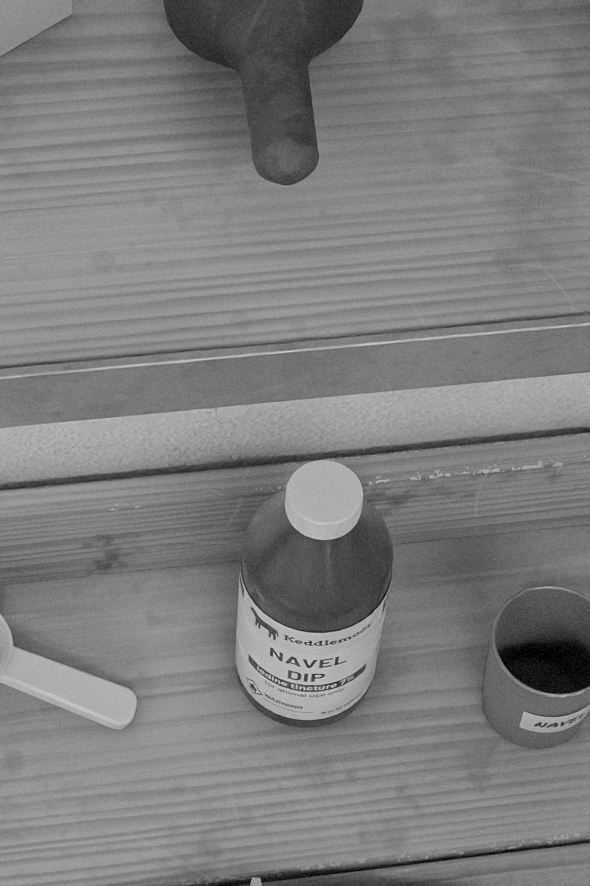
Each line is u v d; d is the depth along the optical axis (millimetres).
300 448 1095
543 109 690
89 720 1077
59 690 1060
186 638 1105
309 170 630
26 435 1047
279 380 640
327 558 963
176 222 657
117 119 679
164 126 678
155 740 1073
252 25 643
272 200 664
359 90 691
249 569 985
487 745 1080
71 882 1030
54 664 1065
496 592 1130
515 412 1096
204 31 656
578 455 1096
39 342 629
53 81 686
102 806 1052
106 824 1047
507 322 639
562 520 1145
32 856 1036
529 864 1046
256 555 981
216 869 1037
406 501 1103
